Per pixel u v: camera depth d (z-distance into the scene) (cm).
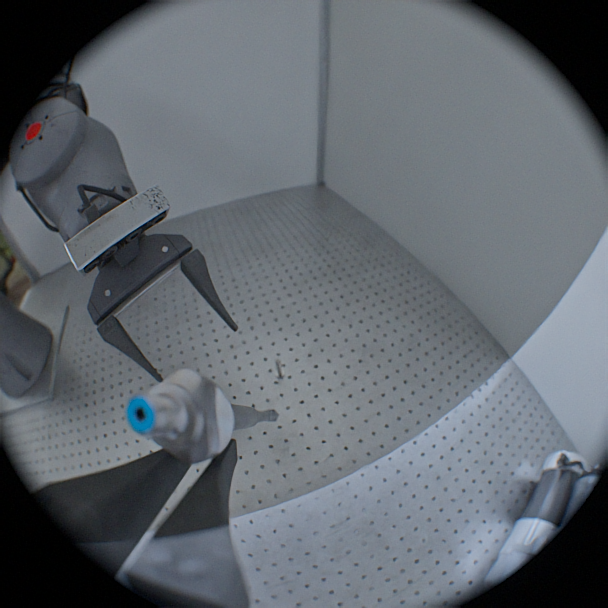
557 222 27.0
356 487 30.0
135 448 31.2
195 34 40.1
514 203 34.1
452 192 47.0
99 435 31.1
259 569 21.0
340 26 46.5
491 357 44.4
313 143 85.9
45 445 26.0
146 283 21.1
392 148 57.7
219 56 49.0
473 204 43.2
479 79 27.2
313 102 73.3
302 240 70.3
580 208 21.9
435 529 24.2
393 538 23.7
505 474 27.6
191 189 78.1
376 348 47.0
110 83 38.6
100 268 18.5
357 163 73.8
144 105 49.7
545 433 30.8
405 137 51.9
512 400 37.1
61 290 56.7
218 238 71.8
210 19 38.1
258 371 43.5
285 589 18.4
